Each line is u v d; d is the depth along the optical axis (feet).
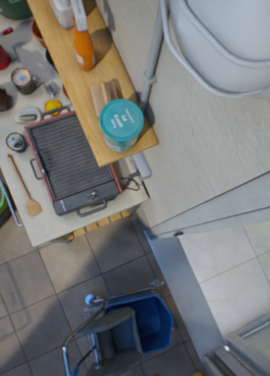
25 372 7.008
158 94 2.615
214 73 1.084
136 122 2.724
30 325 7.141
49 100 4.903
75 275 7.365
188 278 7.570
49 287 7.280
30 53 5.007
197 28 0.957
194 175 2.586
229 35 0.933
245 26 0.893
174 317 7.442
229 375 6.407
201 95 1.887
